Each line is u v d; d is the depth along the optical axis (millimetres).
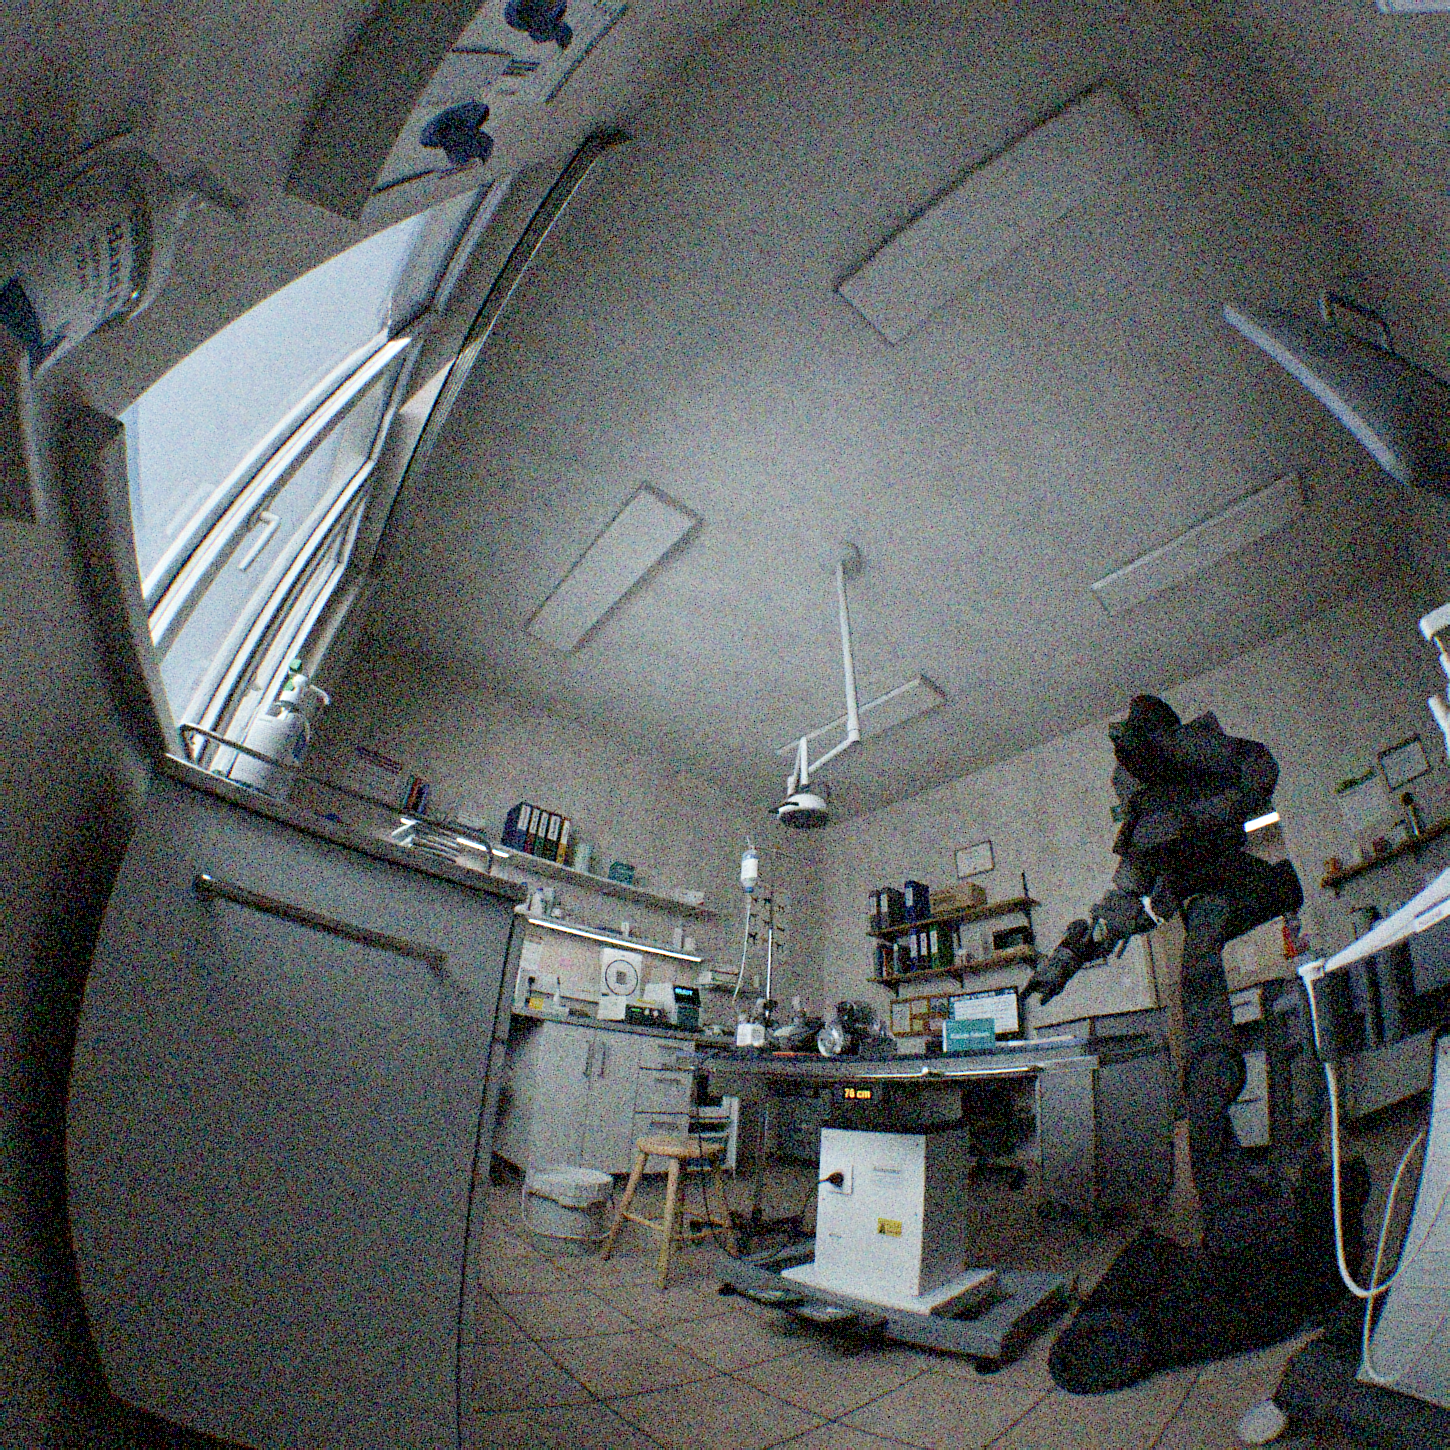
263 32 82
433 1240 444
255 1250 327
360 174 260
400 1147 476
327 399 933
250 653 1244
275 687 1704
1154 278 1332
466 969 606
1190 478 1984
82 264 81
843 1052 1424
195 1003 409
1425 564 1643
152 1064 354
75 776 371
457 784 3427
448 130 297
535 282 1540
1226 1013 842
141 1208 270
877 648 3227
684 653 3400
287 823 535
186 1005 402
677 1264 1483
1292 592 2354
